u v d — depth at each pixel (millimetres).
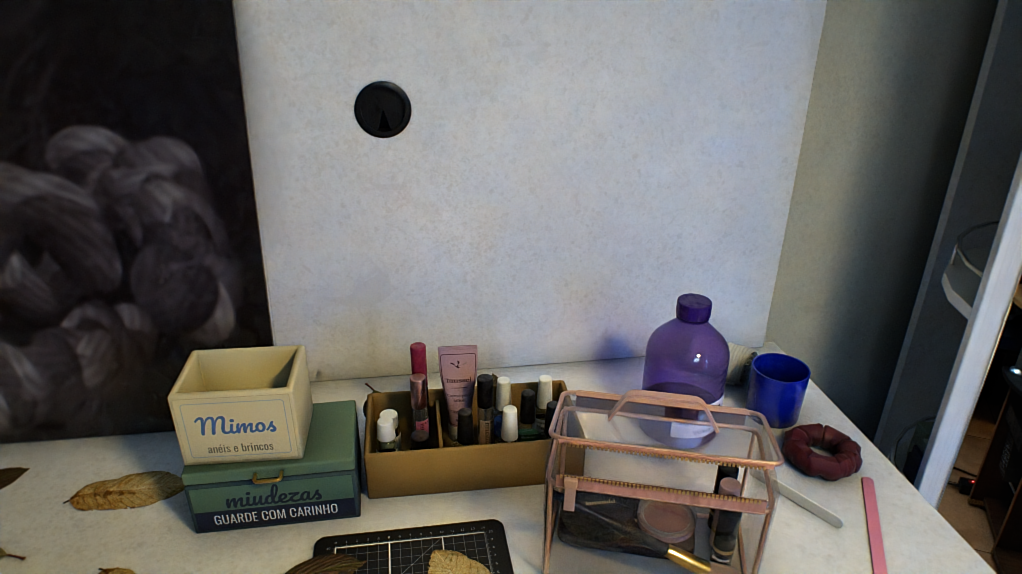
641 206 866
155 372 786
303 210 805
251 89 739
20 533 664
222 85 709
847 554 648
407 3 724
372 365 909
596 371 933
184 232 746
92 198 722
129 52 687
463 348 749
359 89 755
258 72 732
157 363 783
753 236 908
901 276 1037
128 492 717
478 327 907
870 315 1061
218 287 768
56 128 697
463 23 741
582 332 934
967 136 896
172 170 726
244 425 635
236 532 672
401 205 820
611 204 859
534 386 807
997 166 917
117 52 685
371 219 822
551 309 912
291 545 658
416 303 879
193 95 707
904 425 1103
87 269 742
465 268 868
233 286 771
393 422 738
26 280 735
